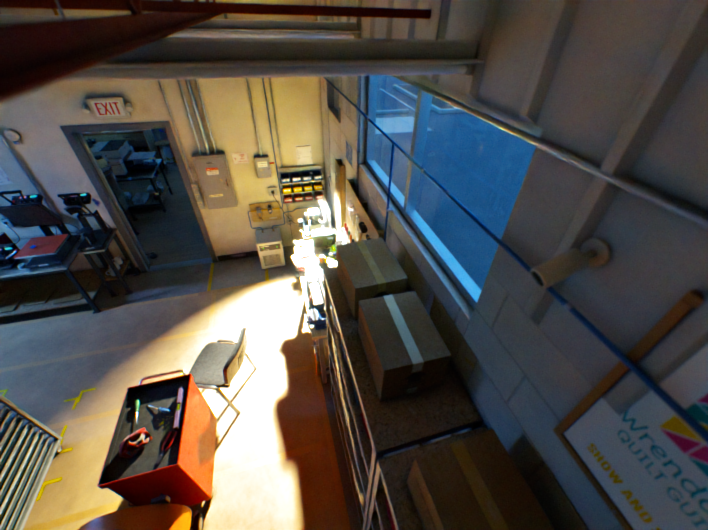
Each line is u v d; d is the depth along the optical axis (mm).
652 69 578
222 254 4913
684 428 624
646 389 676
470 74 1038
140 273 4698
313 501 2587
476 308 1288
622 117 653
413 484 1096
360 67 942
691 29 513
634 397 702
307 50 876
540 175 878
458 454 1030
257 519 2488
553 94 799
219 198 4235
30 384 3307
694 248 572
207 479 2460
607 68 667
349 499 2604
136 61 785
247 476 2712
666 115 581
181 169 3970
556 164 823
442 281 1545
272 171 4317
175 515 2051
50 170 3602
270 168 4284
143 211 6083
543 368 978
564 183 809
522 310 1029
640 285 671
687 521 645
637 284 676
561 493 987
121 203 5191
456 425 1348
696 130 544
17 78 333
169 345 3726
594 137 716
